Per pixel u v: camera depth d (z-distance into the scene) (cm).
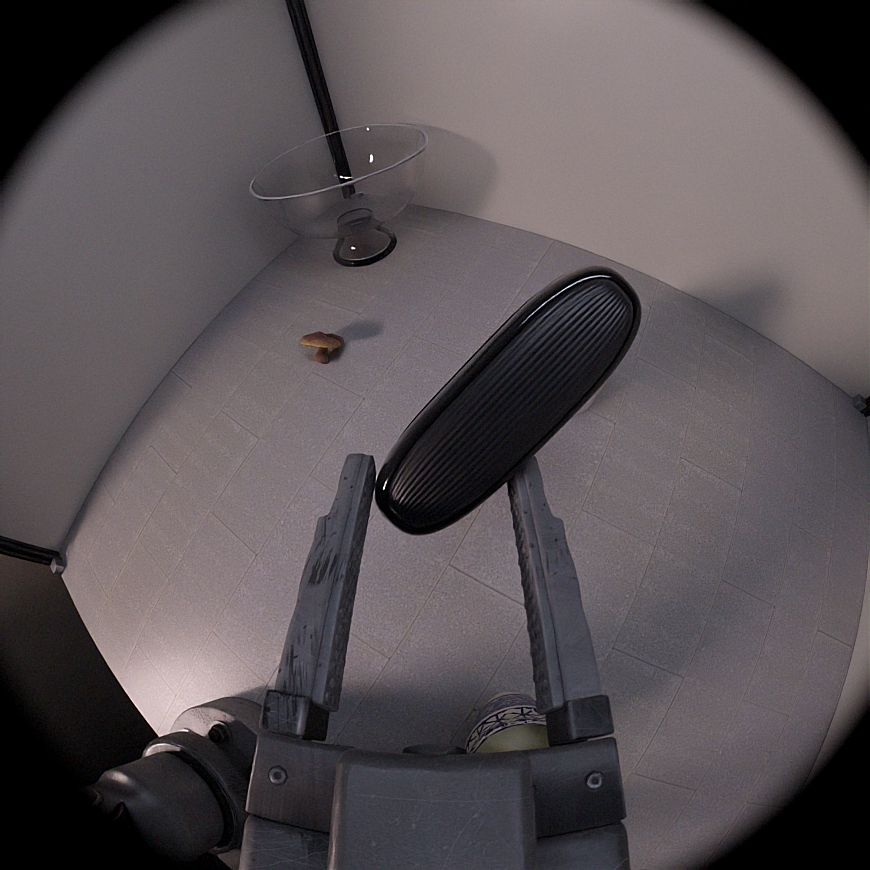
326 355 40.9
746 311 37.6
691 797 17.5
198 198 35.9
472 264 47.4
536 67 26.5
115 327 34.3
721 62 15.3
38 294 22.4
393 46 29.8
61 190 19.0
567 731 6.3
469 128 38.4
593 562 29.6
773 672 21.4
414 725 24.8
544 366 11.1
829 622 21.6
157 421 41.7
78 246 24.5
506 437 11.8
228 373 43.5
